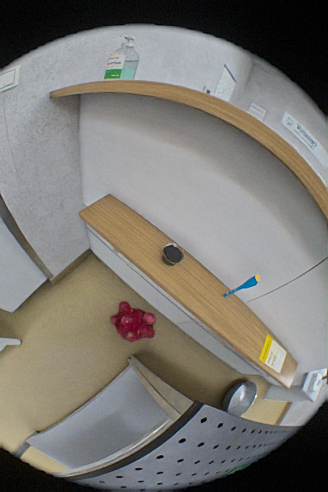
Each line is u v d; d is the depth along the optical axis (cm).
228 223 30.4
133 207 49.2
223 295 39.4
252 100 72.9
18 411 40.4
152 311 105.1
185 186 32.0
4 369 57.5
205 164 25.0
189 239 42.1
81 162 49.8
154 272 40.3
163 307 88.3
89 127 34.6
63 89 15.6
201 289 40.3
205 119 17.8
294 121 47.4
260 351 32.9
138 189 42.3
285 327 31.0
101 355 84.5
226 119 9.9
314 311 19.5
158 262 42.0
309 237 16.1
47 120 26.2
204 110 10.6
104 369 80.0
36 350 75.0
